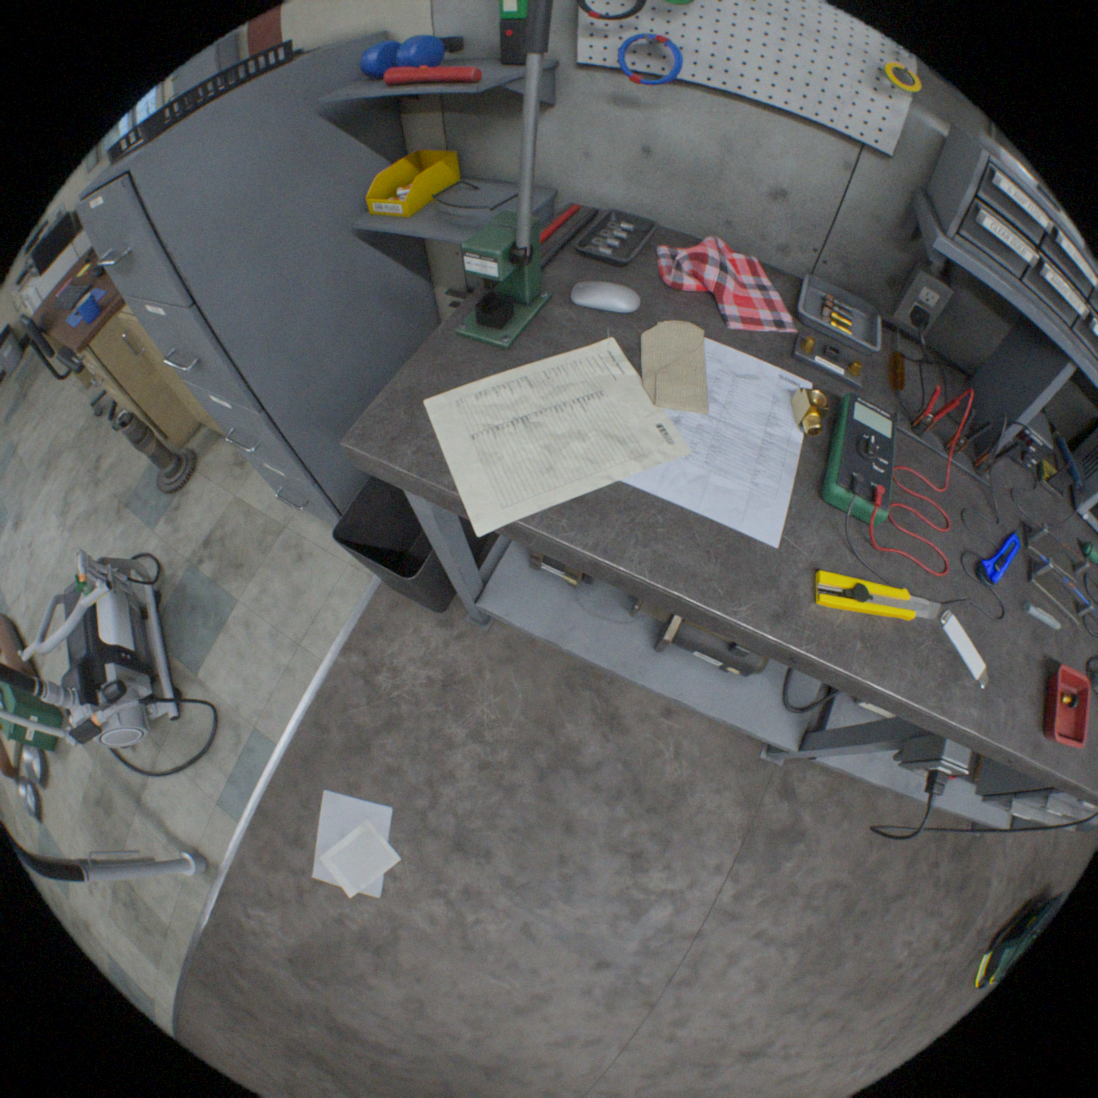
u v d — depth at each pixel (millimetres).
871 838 1149
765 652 541
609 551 539
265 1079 691
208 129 411
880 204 550
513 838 1190
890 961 953
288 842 1151
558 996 998
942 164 372
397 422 608
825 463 591
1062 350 375
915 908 1026
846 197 577
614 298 675
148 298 640
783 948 1029
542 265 726
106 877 650
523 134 413
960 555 540
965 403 658
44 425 1844
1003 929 865
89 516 1575
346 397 1140
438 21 505
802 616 510
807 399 577
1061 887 842
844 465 539
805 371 657
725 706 1123
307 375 974
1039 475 598
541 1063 889
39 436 1811
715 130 587
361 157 747
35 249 1031
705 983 1000
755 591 521
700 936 1066
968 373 683
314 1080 760
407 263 1086
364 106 654
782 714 1111
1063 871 895
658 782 1252
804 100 448
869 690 491
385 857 1154
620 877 1147
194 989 860
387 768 1257
